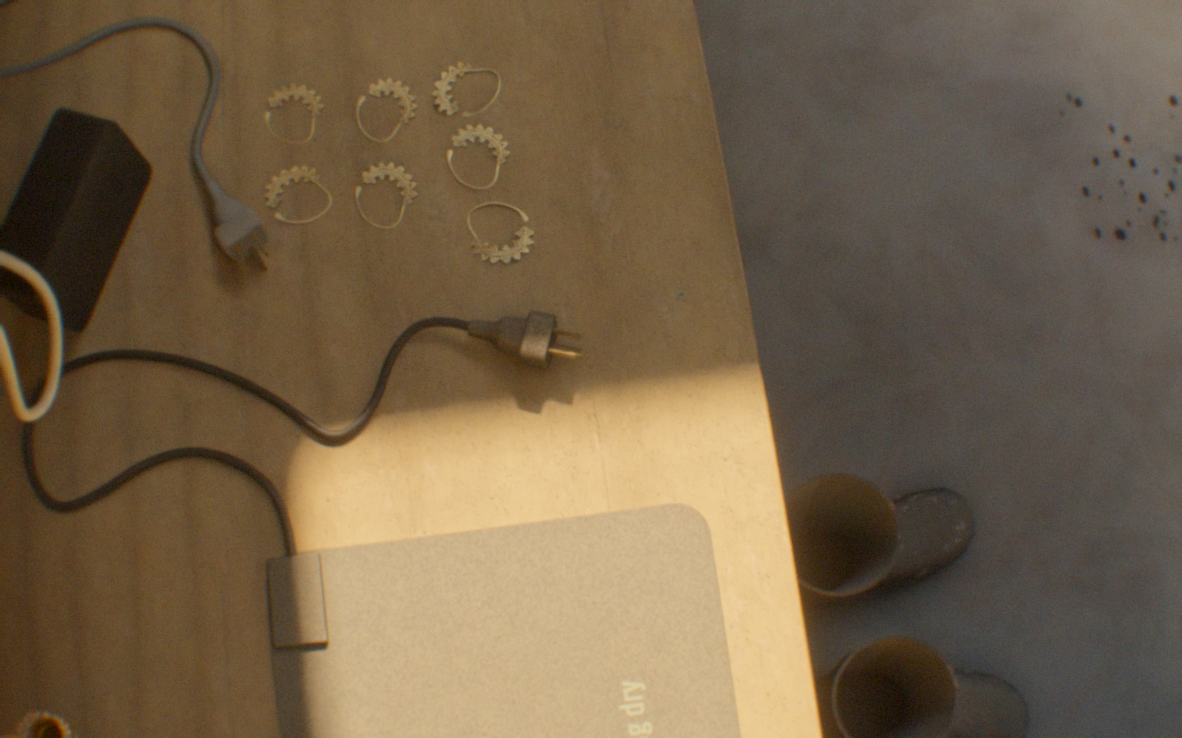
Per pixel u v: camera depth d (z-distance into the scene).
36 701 0.704
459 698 0.701
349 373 0.762
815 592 1.227
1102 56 1.801
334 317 0.772
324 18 0.835
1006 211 1.729
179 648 0.714
